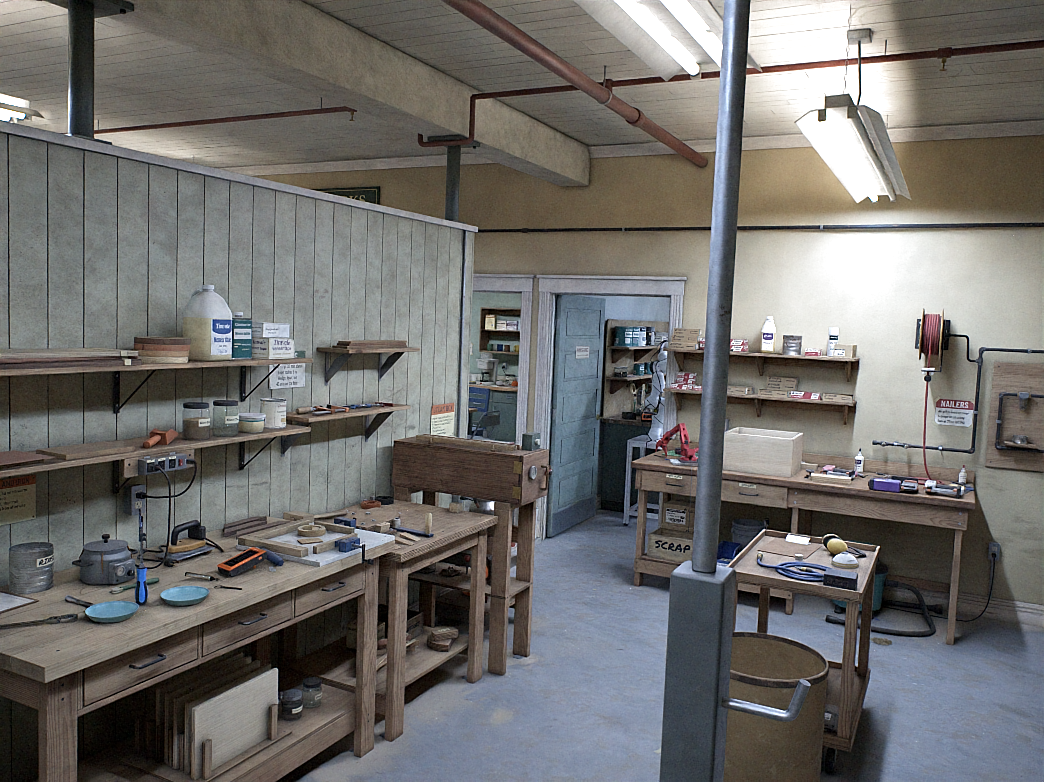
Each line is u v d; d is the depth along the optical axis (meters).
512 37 3.621
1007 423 5.549
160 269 3.324
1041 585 5.526
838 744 3.525
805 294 6.099
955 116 5.378
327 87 4.114
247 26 3.535
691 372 6.506
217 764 3.021
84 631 2.463
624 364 8.764
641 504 5.983
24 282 2.847
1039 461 5.479
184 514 3.516
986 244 5.570
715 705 0.771
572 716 4.018
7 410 2.827
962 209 5.622
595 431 7.970
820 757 3.040
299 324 4.046
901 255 5.803
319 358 4.190
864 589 3.542
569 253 6.915
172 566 3.100
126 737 3.340
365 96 4.258
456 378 5.351
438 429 5.197
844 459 5.989
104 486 3.173
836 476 5.470
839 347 5.780
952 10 3.621
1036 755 3.822
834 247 5.995
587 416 7.788
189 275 3.452
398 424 4.827
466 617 4.996
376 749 3.642
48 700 2.284
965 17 3.691
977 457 5.656
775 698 2.912
